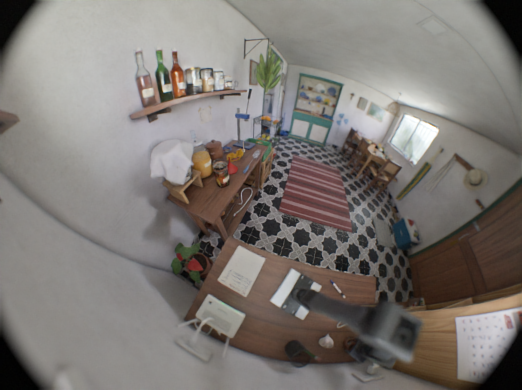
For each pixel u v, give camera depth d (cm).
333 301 21.9
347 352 15.9
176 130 61.2
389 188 200.0
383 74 76.3
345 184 212.9
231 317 31.6
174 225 84.2
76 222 15.2
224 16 31.3
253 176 179.8
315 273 47.6
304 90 251.9
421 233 87.6
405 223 113.4
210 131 92.8
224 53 58.4
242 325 31.3
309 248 127.5
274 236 137.2
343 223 150.7
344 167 258.8
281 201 173.2
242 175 89.4
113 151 29.3
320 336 26.1
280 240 134.1
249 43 71.9
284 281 44.3
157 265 68.5
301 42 85.7
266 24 54.7
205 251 118.2
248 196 153.5
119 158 33.3
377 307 10.9
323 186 202.0
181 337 17.5
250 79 107.9
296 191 188.8
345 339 22.1
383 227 143.4
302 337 27.0
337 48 72.6
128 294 19.8
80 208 17.4
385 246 120.2
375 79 109.5
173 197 70.9
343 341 21.8
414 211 114.5
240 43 63.3
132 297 20.2
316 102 263.6
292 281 44.2
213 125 93.1
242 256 52.3
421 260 70.0
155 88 35.0
